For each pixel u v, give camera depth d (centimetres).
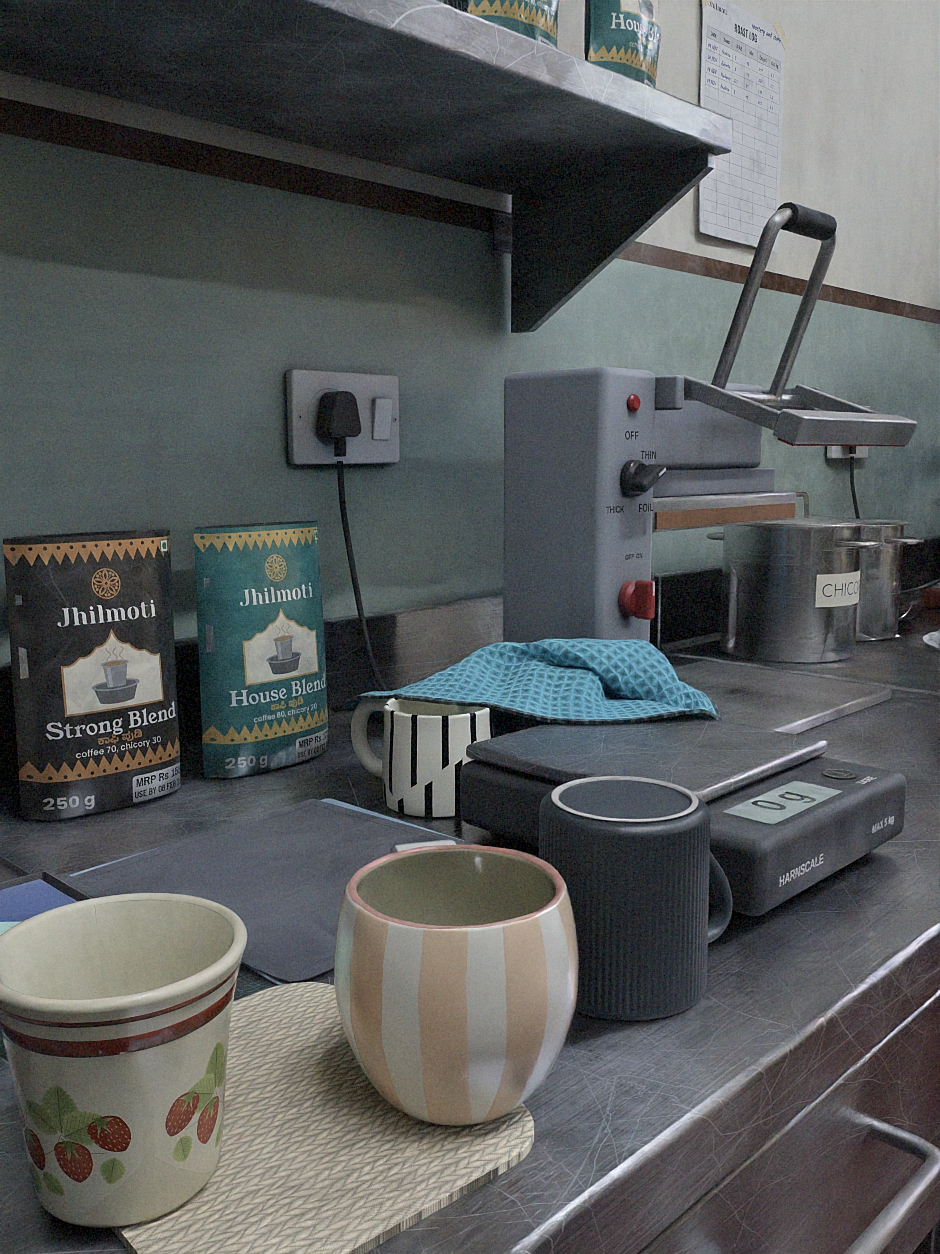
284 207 98.8
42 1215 37.6
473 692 82.6
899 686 122.0
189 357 93.6
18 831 75.7
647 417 98.0
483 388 119.4
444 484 116.7
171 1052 35.4
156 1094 35.4
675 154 101.8
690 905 50.4
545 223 115.3
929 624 165.7
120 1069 34.6
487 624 119.7
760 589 135.8
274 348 99.6
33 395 84.4
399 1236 36.5
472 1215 37.5
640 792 54.1
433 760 77.5
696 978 51.4
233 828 75.2
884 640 151.7
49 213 83.8
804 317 107.8
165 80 81.3
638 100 90.7
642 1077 45.8
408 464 112.7
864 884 66.1
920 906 62.9
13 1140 41.7
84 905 41.1
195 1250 35.4
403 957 39.1
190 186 91.9
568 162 104.6
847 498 183.9
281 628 88.8
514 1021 39.4
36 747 76.6
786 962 56.1
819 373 172.5
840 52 166.5
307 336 102.1
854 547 132.5
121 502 90.5
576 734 76.2
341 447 102.3
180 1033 35.4
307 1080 44.9
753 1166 47.6
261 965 55.2
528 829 69.9
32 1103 35.5
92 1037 34.0
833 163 168.6
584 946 50.3
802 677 121.0
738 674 122.7
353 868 67.9
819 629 134.7
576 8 123.5
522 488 100.8
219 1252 35.3
